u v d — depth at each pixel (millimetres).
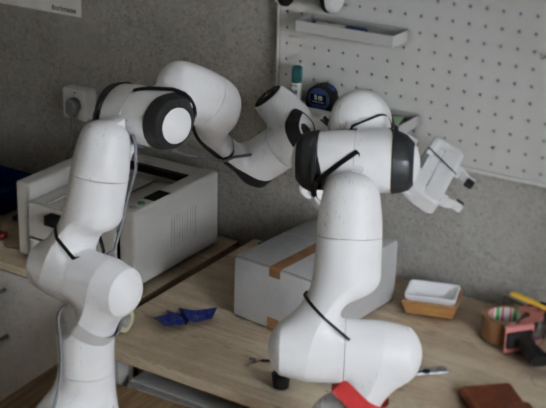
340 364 2253
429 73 3018
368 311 3033
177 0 3396
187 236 3351
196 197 3348
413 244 3203
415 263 3215
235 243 3485
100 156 2488
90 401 2602
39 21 3686
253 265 2951
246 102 3364
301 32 3181
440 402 2676
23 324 3397
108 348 2593
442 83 3007
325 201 2264
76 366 2584
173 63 2606
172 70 2592
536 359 2757
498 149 2974
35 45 3720
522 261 3049
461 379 2762
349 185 2243
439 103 3025
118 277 2484
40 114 3786
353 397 2275
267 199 3414
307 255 2976
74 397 2600
